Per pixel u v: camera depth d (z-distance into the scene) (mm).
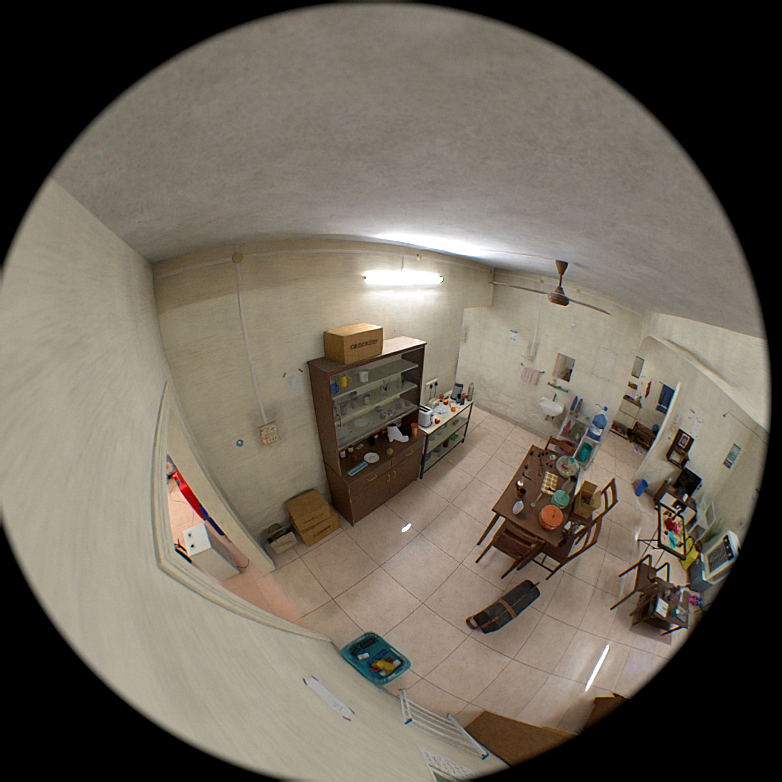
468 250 1866
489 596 1577
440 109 140
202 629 186
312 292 1637
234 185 355
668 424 1520
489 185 413
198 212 435
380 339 1896
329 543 2267
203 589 309
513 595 1299
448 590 1727
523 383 3785
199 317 1153
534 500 1805
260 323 1465
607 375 2468
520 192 395
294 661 392
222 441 1546
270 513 2105
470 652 1054
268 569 1838
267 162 292
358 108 152
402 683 843
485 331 4056
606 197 184
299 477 2217
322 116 166
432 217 877
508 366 3925
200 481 1153
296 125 179
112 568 87
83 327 166
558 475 2022
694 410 955
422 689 754
